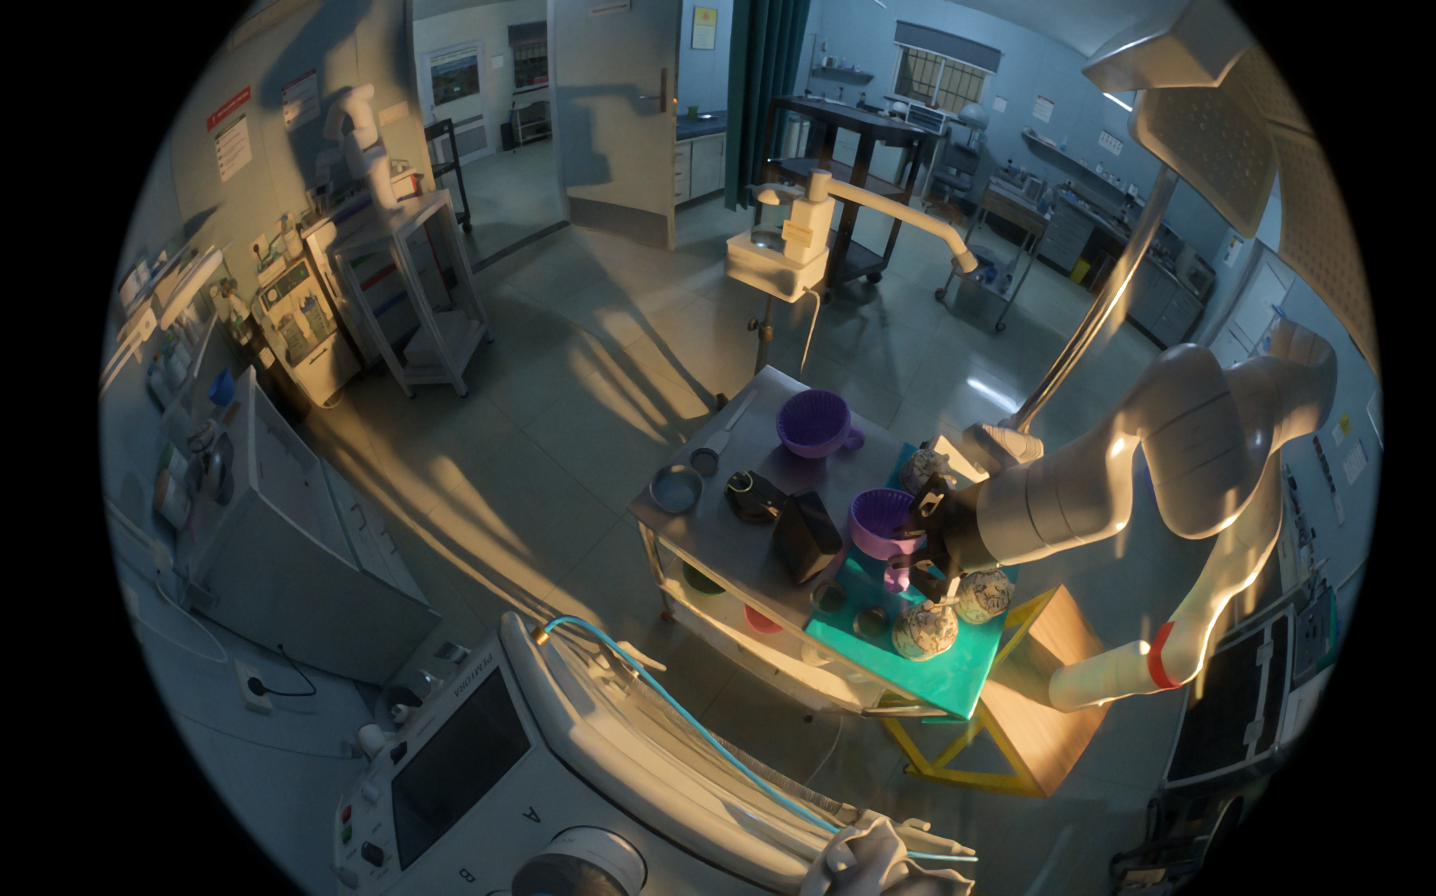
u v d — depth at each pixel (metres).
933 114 3.190
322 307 1.219
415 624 0.860
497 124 4.365
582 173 2.288
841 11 3.069
